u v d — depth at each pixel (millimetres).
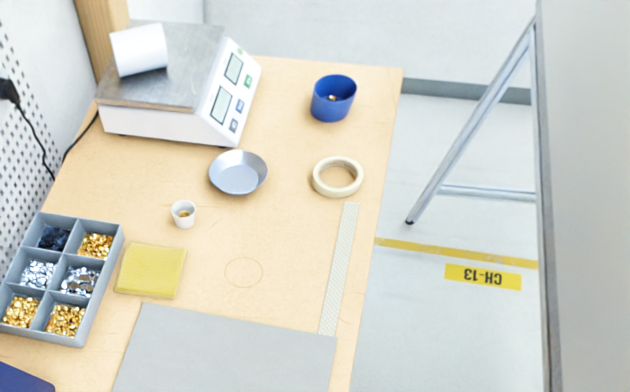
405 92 2088
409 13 1787
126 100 832
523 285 1707
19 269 817
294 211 832
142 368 742
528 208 1823
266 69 968
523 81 1920
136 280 794
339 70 948
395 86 919
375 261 1798
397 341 1672
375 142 872
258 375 719
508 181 1877
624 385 613
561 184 837
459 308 1697
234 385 717
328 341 729
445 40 1846
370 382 1626
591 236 732
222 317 762
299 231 815
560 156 857
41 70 961
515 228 1796
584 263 736
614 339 645
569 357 729
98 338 774
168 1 1556
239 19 1966
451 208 1855
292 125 906
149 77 847
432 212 1856
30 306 793
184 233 836
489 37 1797
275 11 1900
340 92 905
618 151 708
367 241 796
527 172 1885
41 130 1018
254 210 840
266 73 964
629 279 639
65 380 752
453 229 1819
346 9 1828
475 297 1707
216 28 879
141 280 794
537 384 1572
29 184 1020
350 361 721
